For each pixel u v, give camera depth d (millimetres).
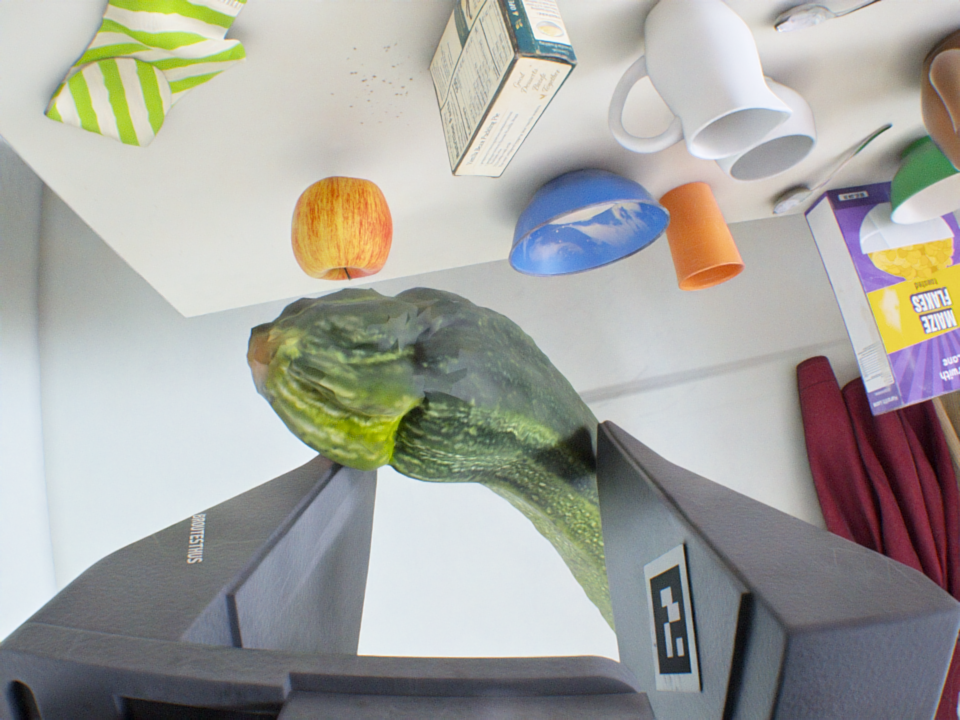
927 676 54
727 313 1119
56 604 57
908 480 929
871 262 740
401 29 383
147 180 468
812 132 480
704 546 73
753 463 1048
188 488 985
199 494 984
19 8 282
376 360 94
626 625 104
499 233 709
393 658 52
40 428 988
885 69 512
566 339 1089
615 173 627
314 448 95
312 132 465
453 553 984
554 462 124
